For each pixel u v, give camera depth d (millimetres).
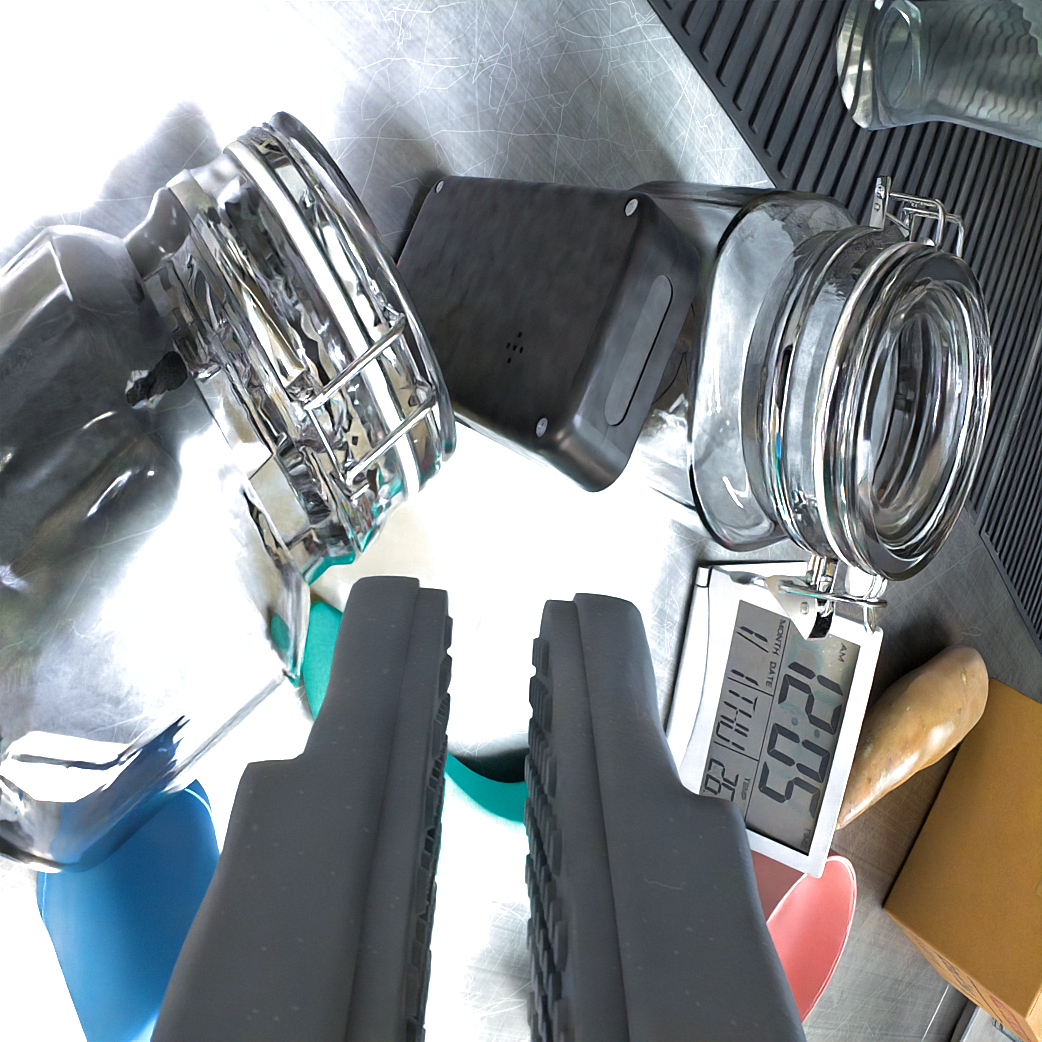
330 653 305
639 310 216
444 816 331
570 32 323
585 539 389
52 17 223
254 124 266
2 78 219
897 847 670
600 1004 53
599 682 83
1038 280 585
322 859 61
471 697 374
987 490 609
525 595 377
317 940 54
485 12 301
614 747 74
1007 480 621
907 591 571
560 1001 57
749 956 56
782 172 399
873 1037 764
